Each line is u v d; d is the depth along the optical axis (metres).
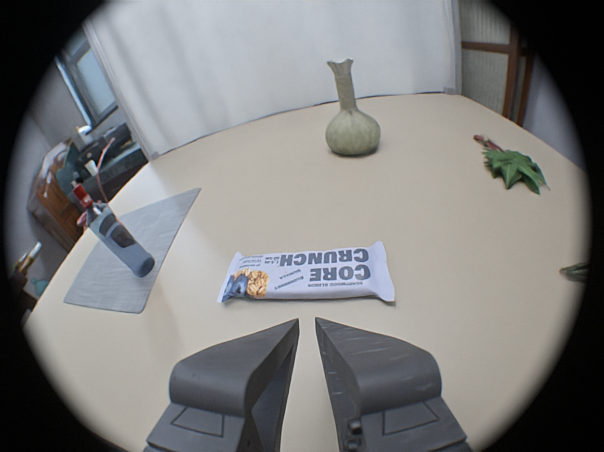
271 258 0.203
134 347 0.173
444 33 0.418
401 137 0.354
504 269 0.136
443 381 0.099
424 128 0.365
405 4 0.378
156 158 0.808
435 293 0.149
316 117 0.550
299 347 0.150
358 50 0.526
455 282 0.148
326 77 0.607
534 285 0.112
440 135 0.332
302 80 0.609
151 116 0.716
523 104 0.657
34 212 1.322
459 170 0.248
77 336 0.194
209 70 0.582
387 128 0.396
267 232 0.257
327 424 0.102
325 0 0.409
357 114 0.307
